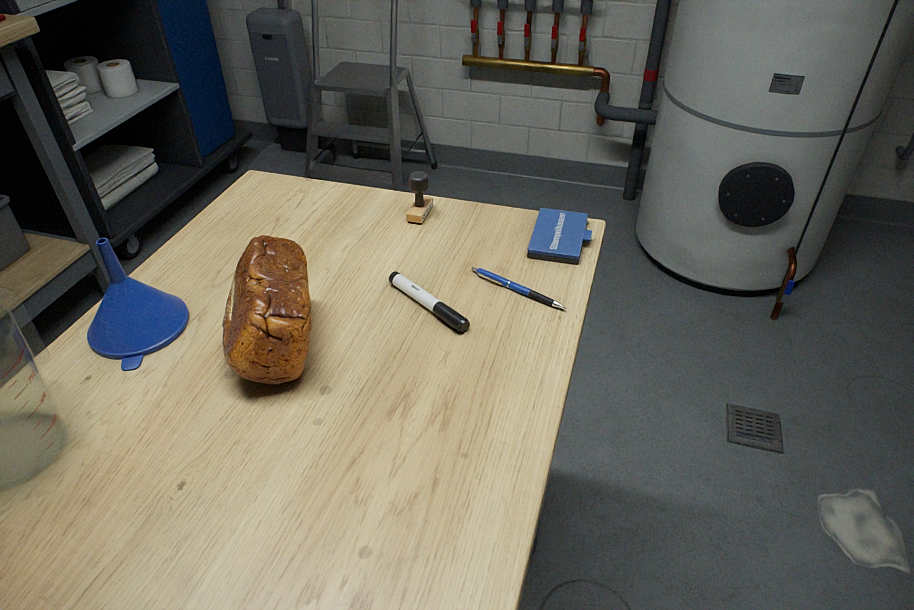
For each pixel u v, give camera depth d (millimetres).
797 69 1623
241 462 620
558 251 853
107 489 599
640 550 1447
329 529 563
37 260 1936
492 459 617
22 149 2034
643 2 2218
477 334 753
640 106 2358
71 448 637
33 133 1764
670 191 2037
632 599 1362
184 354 737
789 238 1947
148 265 873
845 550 1438
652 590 1376
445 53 2541
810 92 1651
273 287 667
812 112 1685
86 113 2134
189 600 517
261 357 648
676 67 1882
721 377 1850
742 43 1653
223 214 970
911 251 2299
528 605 1356
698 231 2013
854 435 1682
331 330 764
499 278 820
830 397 1784
